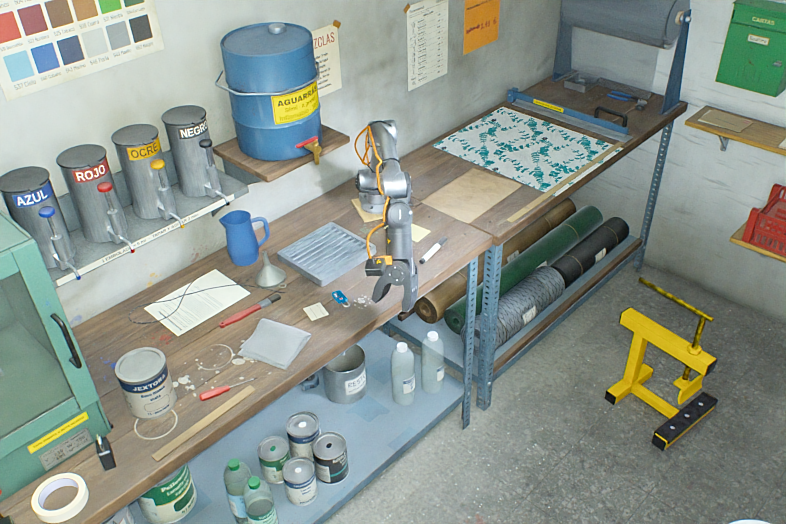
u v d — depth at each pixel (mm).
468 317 2420
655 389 2893
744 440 2680
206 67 1955
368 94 2449
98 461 1621
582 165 2608
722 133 2777
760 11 2574
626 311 2737
